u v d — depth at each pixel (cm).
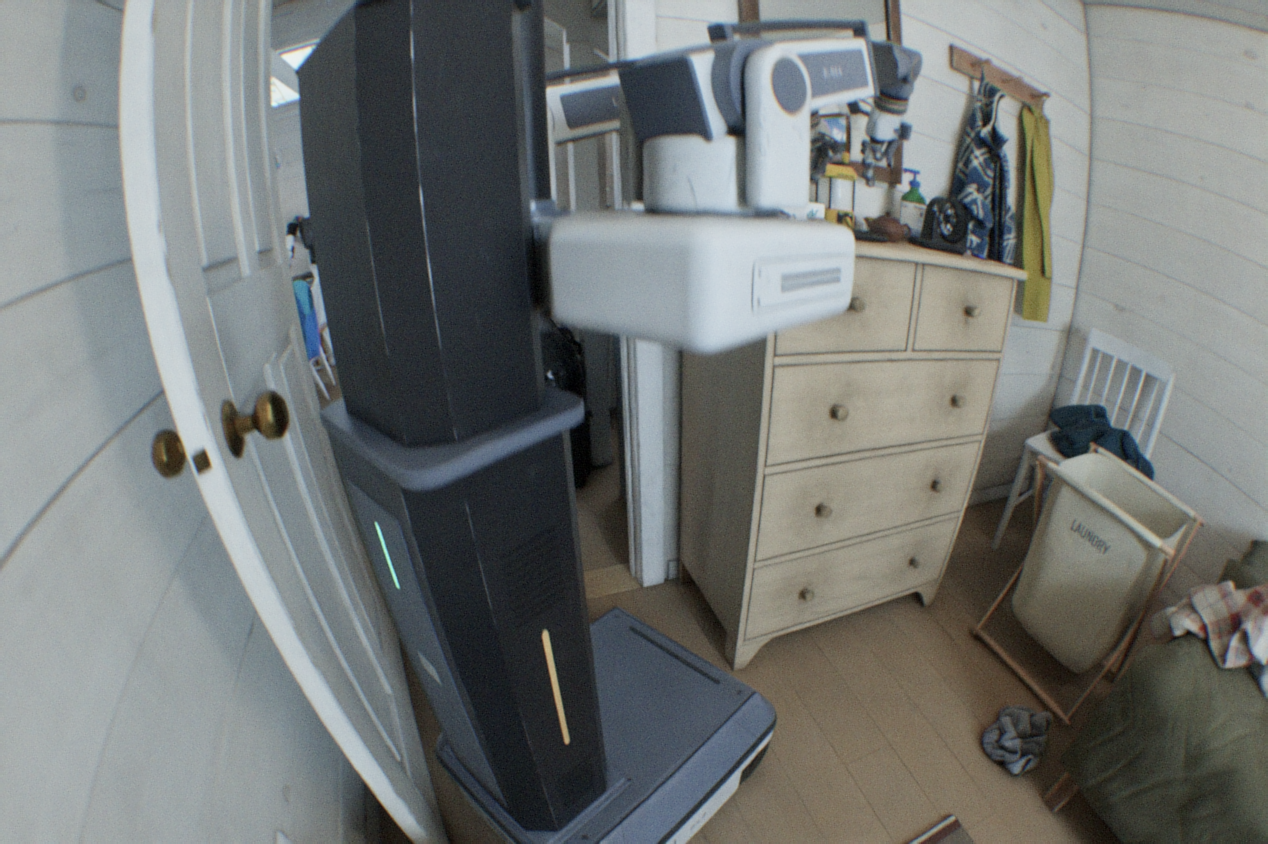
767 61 31.1
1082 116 111.9
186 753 47.0
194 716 51.3
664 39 85.5
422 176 31.5
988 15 86.0
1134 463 126.7
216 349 43.4
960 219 107.5
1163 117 81.2
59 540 31.3
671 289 33.5
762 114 34.0
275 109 375.0
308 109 32.2
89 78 20.1
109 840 28.1
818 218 94.7
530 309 44.3
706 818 102.3
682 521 159.8
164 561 51.6
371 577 135.5
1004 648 143.1
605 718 102.1
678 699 105.4
